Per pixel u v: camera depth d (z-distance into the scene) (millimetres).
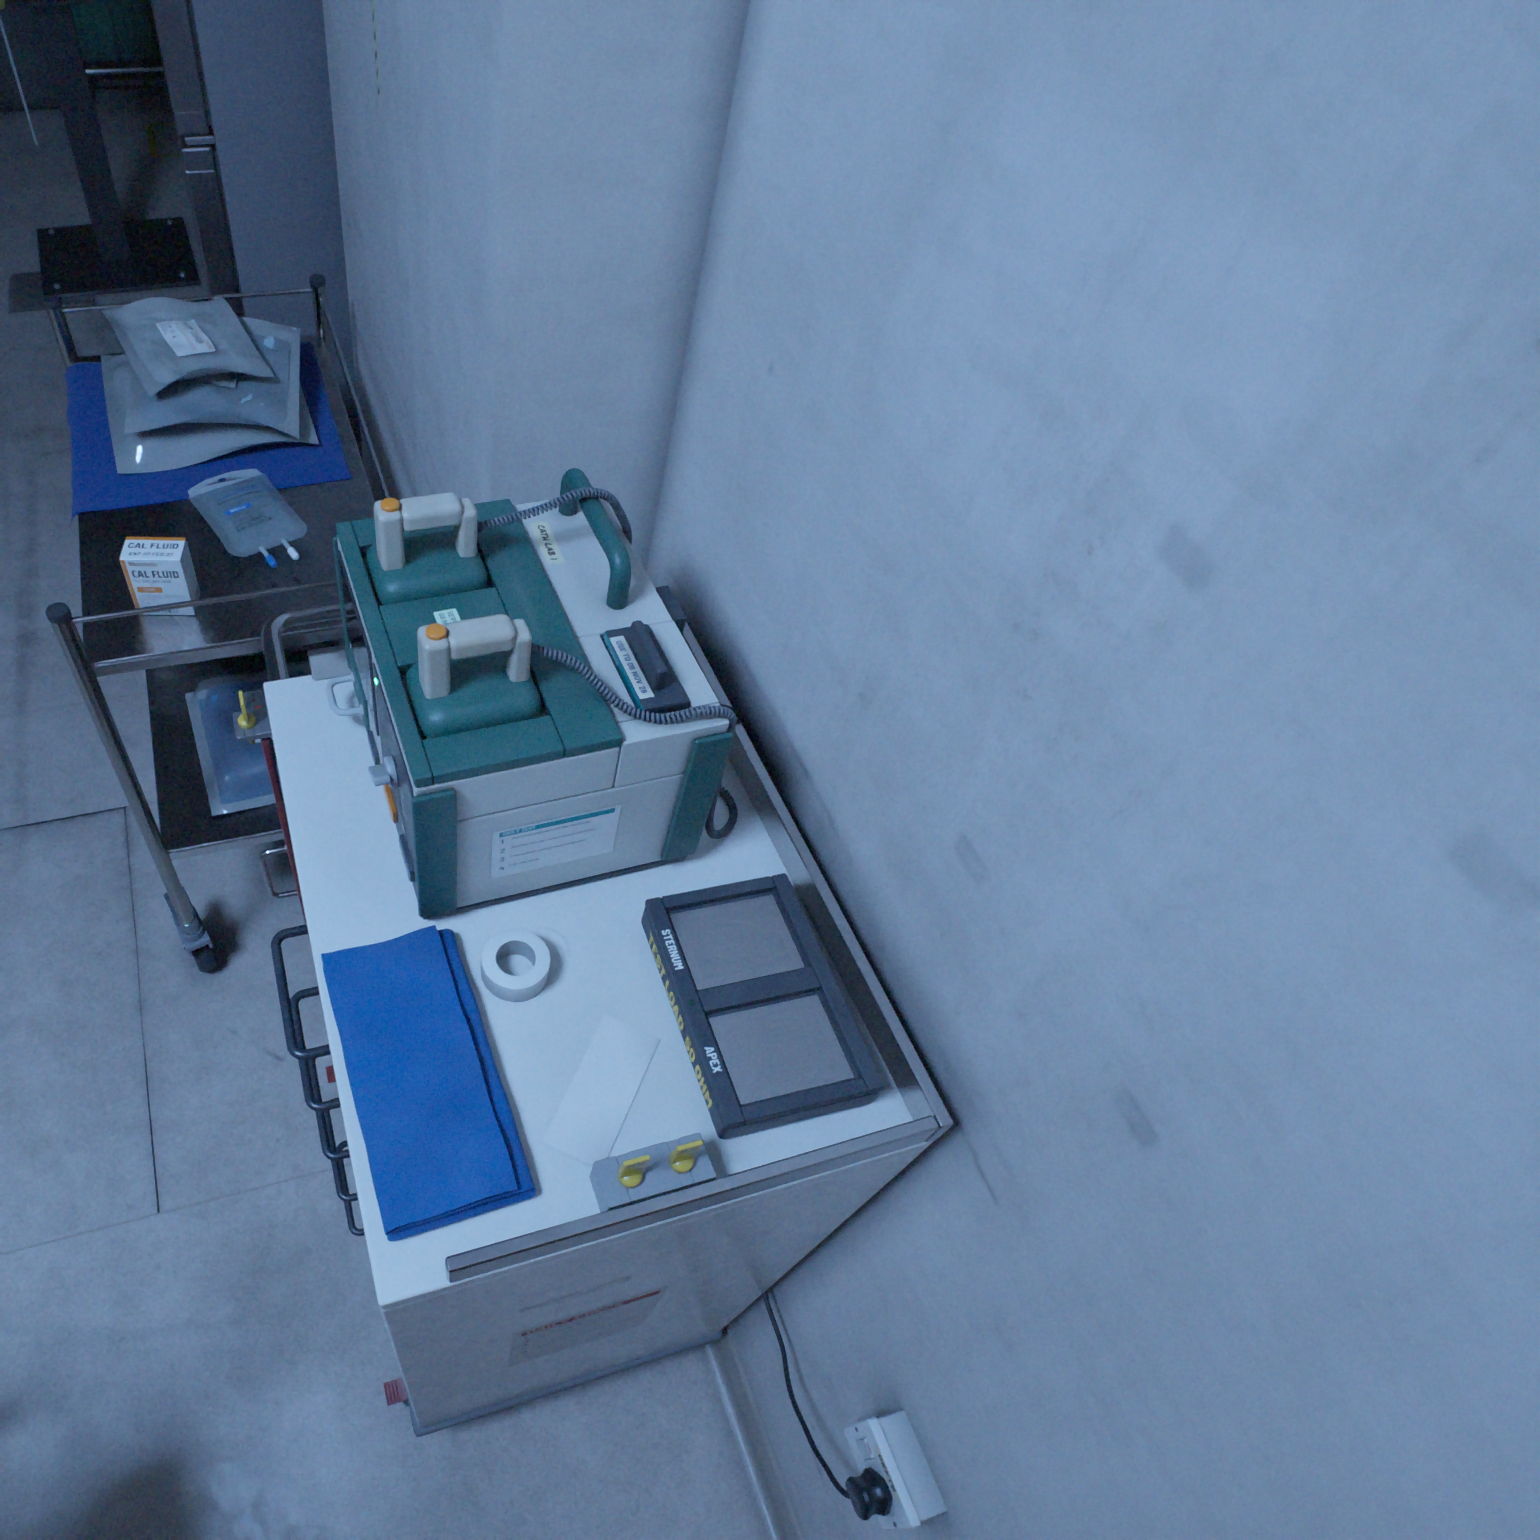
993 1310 825
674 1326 1287
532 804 810
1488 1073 422
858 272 733
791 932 881
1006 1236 788
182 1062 1845
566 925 911
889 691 802
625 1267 864
